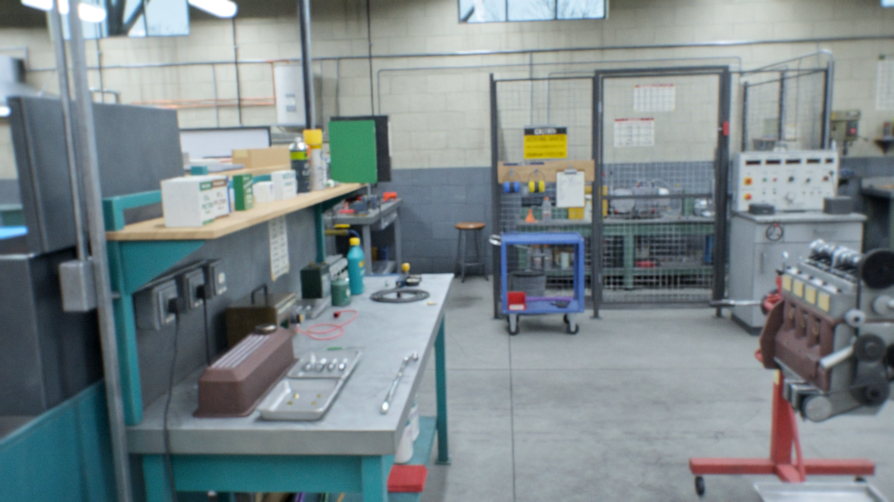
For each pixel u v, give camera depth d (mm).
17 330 1448
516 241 5378
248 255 2429
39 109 1415
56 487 1473
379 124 3112
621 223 6873
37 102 1410
